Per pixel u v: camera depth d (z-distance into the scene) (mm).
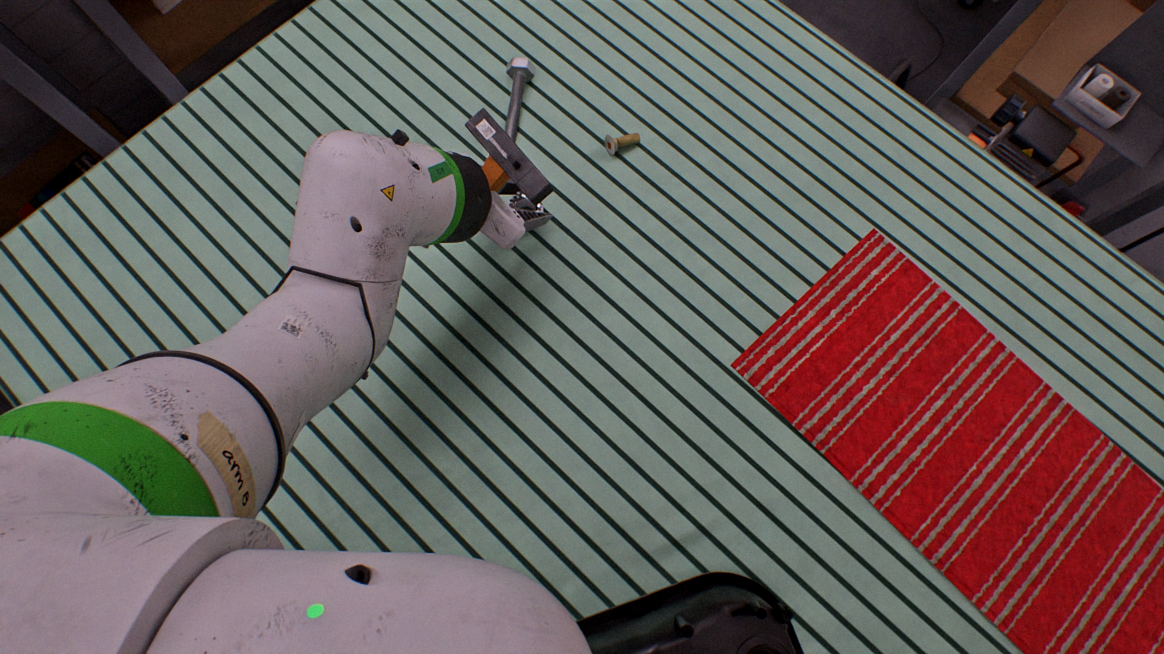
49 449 232
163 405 285
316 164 512
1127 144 1055
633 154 898
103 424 256
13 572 162
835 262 856
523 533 741
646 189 882
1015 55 1648
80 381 291
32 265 825
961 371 810
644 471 766
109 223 846
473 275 837
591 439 776
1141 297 853
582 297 832
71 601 155
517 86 900
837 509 759
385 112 909
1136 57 1037
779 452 777
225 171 874
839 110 931
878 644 714
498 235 717
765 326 826
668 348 814
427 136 899
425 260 842
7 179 1408
